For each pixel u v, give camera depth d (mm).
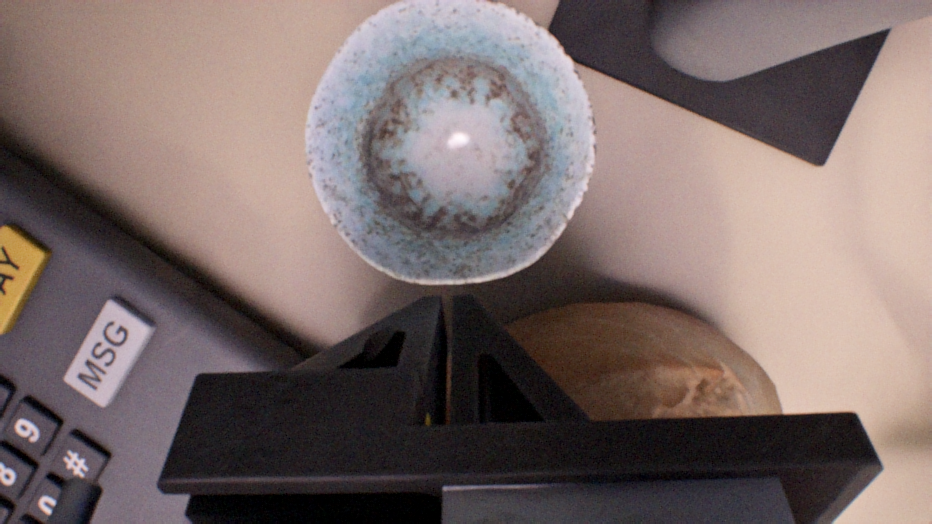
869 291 208
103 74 215
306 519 81
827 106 196
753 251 209
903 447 215
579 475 70
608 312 176
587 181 151
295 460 74
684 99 199
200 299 204
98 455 200
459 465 72
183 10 209
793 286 209
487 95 192
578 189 152
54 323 198
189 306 198
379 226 164
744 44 156
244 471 73
